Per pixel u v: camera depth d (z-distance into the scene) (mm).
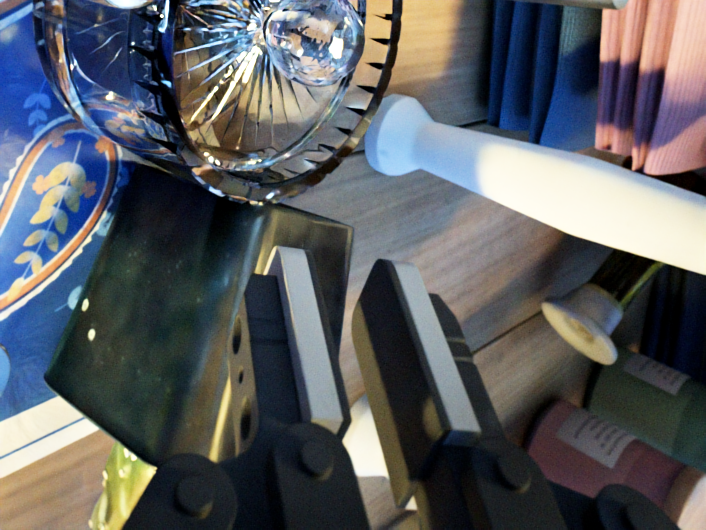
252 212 246
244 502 106
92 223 285
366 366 150
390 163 384
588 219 308
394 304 142
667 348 696
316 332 130
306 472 107
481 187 348
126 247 269
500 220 494
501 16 440
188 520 98
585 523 114
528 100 451
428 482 124
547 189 320
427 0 407
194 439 224
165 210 265
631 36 383
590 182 310
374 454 399
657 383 606
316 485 106
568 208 313
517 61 435
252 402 123
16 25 254
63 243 277
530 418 568
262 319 135
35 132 264
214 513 99
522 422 560
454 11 425
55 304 279
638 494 116
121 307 258
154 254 259
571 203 312
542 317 557
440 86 426
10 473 277
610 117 396
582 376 624
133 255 265
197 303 238
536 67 422
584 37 414
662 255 291
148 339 244
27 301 271
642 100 373
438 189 440
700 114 387
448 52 427
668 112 366
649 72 373
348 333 402
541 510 110
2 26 250
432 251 445
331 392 120
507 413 541
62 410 287
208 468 104
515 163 335
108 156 285
